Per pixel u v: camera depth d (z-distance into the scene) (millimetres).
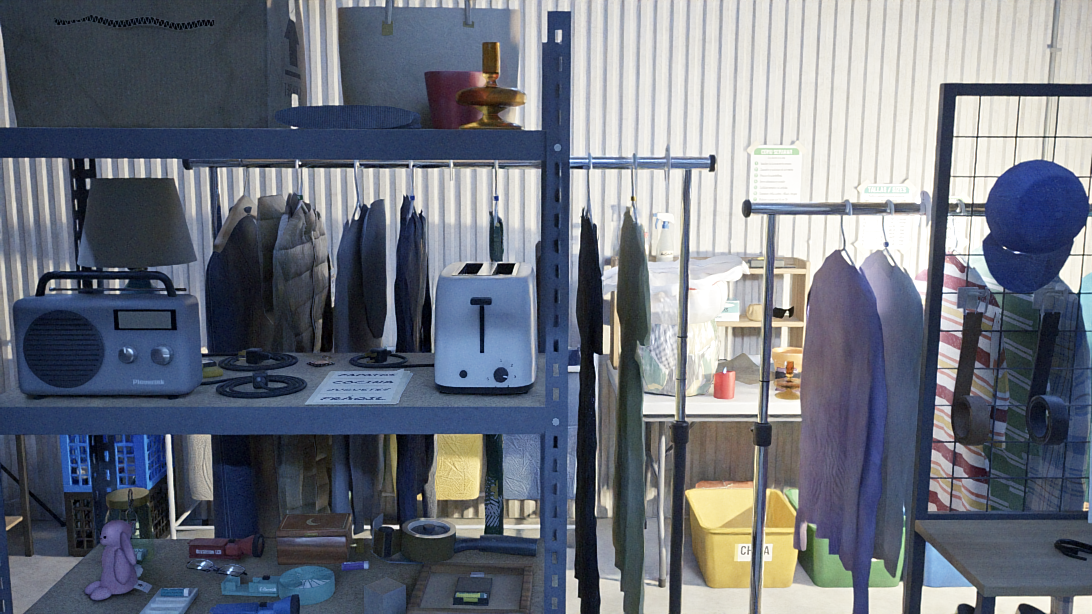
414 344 2218
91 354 1541
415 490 2131
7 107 4127
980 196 4273
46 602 1706
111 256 1688
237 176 4182
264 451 2313
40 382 1549
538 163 2216
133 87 1501
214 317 1980
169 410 1525
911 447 2084
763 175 4225
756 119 4189
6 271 4239
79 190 1878
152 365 1549
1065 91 1872
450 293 1572
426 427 1538
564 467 1550
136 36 1488
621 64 4151
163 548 1940
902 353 2134
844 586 3765
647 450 4185
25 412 1521
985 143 4237
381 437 2519
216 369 1723
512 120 1761
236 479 2047
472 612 1613
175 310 1535
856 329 2138
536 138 1471
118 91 1501
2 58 4092
